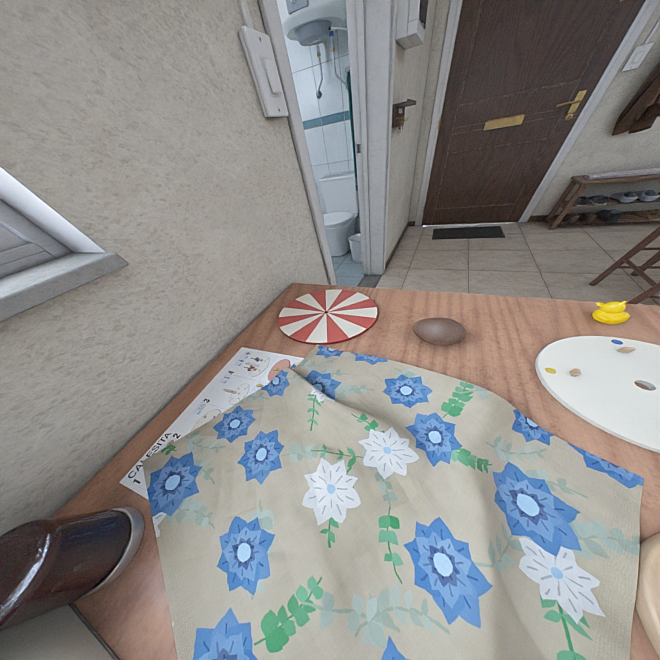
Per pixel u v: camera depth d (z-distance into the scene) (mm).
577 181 1774
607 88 1475
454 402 260
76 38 202
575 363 296
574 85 1498
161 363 343
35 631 172
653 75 1327
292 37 1338
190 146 309
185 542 221
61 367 244
